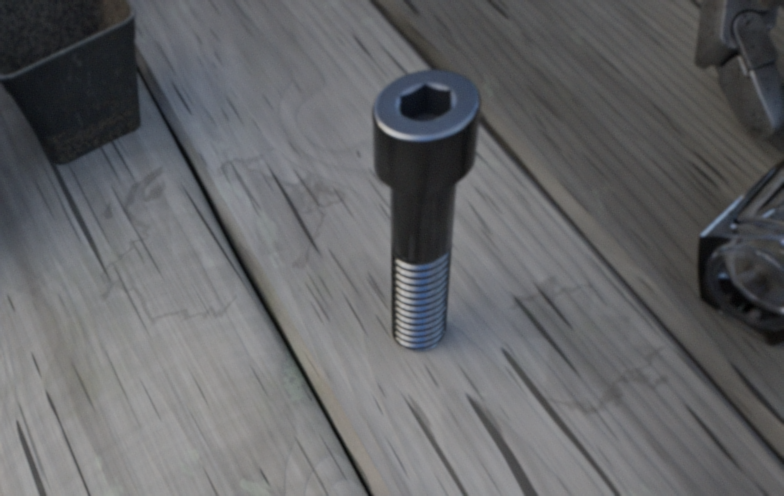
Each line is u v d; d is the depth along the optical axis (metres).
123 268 0.523
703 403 0.397
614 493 0.385
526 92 0.517
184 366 0.475
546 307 0.442
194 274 0.505
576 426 0.405
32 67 0.506
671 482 0.382
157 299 0.503
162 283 0.508
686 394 0.401
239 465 0.438
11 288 0.535
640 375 0.412
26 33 0.574
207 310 0.490
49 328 0.511
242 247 0.512
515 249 0.463
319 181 0.519
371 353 0.451
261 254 0.502
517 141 0.502
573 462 0.397
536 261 0.456
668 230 0.446
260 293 0.503
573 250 0.453
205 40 0.610
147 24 0.635
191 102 0.581
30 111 0.534
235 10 0.619
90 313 0.509
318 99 0.554
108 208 0.549
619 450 0.395
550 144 0.494
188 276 0.506
